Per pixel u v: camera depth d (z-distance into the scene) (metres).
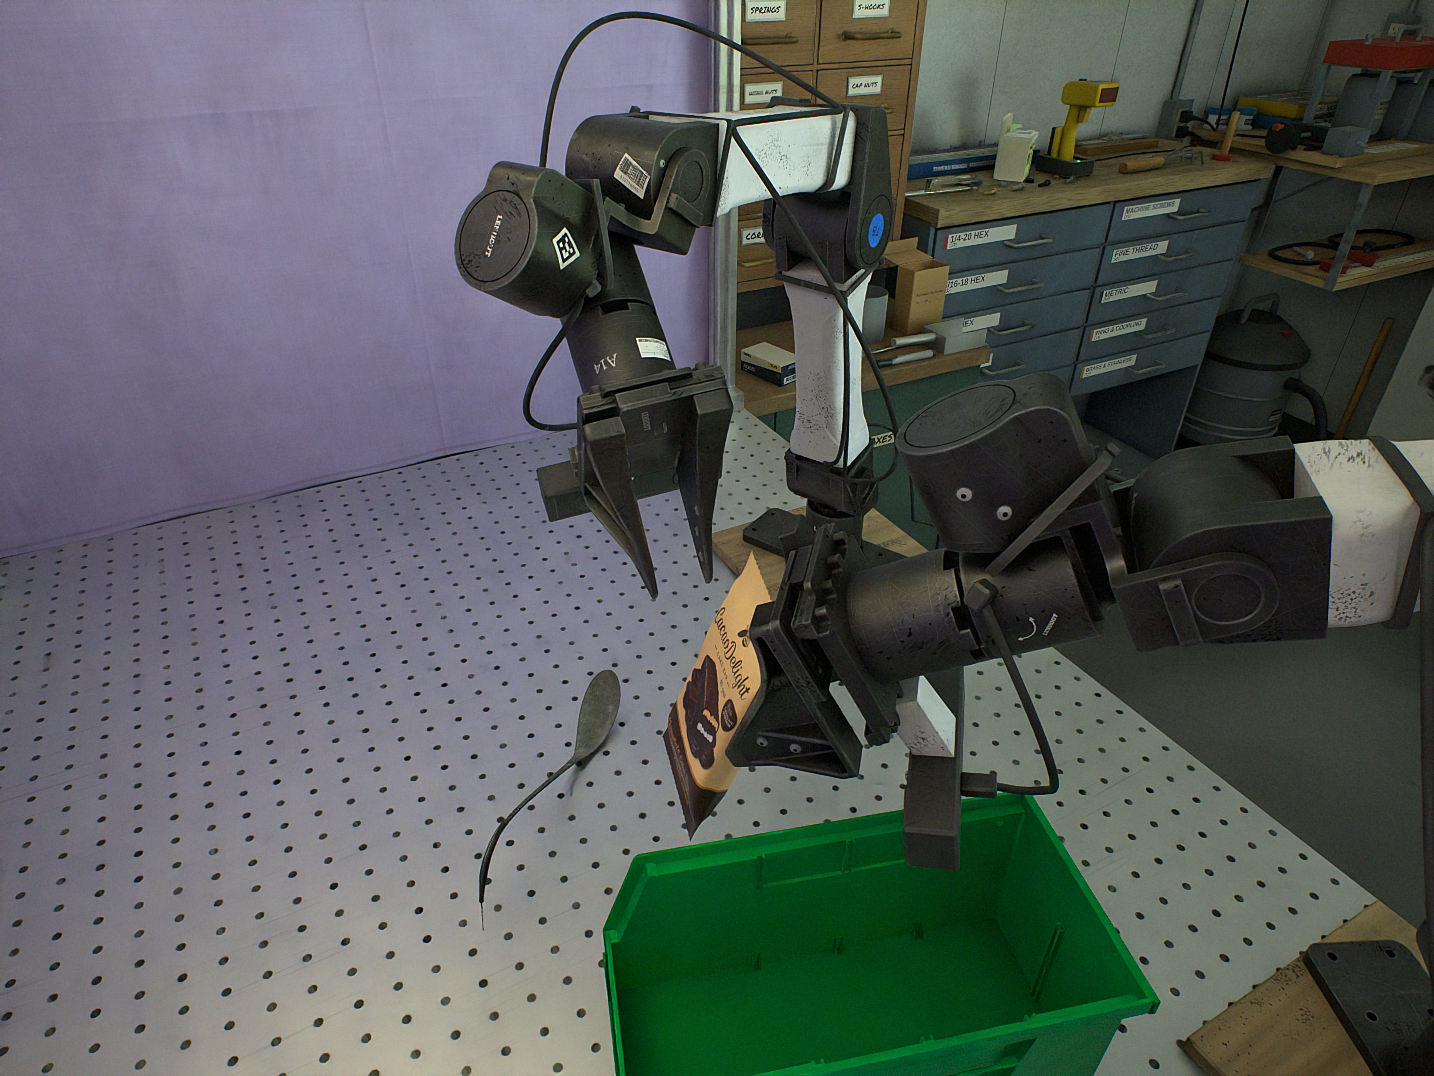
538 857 0.685
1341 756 1.881
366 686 0.839
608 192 0.523
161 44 0.859
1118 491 0.412
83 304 0.932
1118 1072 0.557
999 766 0.762
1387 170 2.095
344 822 0.711
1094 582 0.394
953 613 0.403
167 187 0.914
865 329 1.760
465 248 0.474
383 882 0.666
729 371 1.323
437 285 1.093
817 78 1.615
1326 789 1.808
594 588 0.966
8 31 0.804
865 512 0.926
